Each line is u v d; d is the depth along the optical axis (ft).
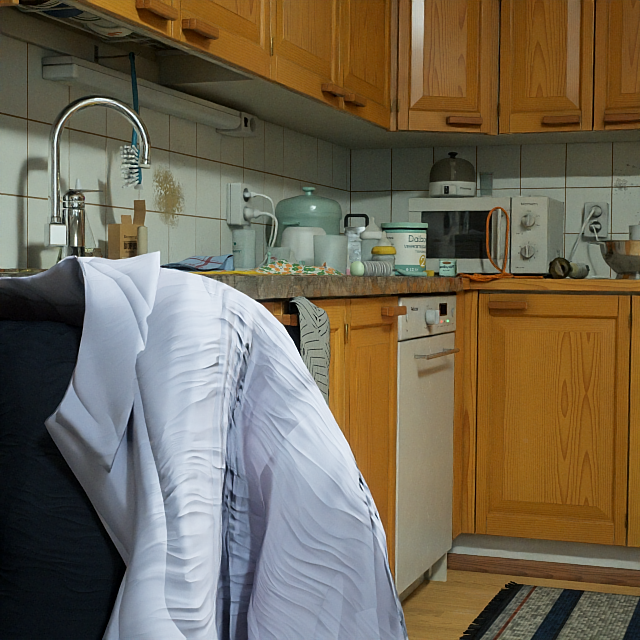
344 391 8.276
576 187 13.196
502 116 12.399
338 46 10.606
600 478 11.348
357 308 8.489
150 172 9.376
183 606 2.007
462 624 10.095
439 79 12.259
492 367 11.686
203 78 9.250
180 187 9.877
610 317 11.267
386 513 9.361
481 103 12.364
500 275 11.586
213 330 2.164
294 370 2.236
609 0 12.015
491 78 12.438
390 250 10.345
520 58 12.330
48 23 7.866
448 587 11.296
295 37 9.602
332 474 2.173
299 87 9.700
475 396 11.722
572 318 11.406
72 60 7.819
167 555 2.016
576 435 11.403
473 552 12.000
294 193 12.362
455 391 11.437
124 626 1.995
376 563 2.151
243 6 8.608
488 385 11.680
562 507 11.482
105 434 2.183
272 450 2.203
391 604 2.140
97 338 2.227
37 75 7.863
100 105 7.475
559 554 11.706
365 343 8.728
